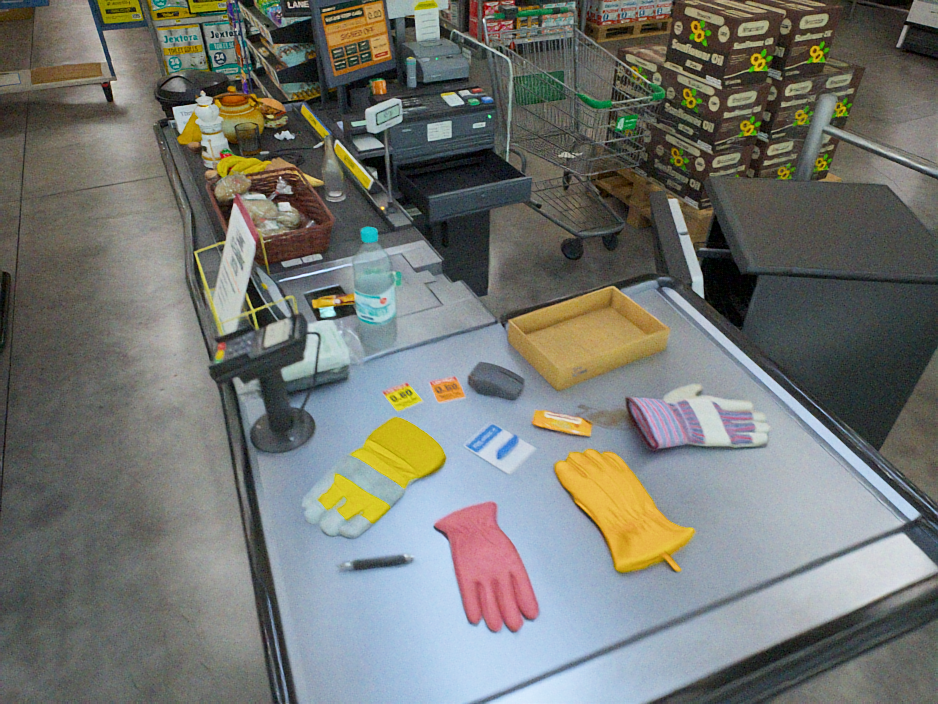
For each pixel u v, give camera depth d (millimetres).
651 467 1241
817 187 2203
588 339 1540
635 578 1058
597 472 1186
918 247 1895
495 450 1267
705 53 2988
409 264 1792
